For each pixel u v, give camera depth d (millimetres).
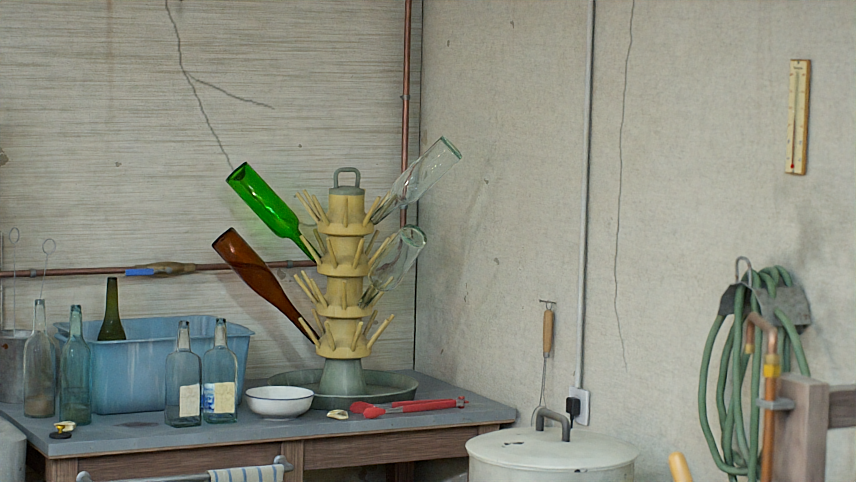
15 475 4283
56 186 4856
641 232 4316
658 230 4255
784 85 3836
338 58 5168
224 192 5063
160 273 4954
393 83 5250
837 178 3696
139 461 4431
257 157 5094
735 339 3840
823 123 3729
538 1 4698
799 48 3789
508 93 4849
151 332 4940
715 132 4052
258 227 5118
